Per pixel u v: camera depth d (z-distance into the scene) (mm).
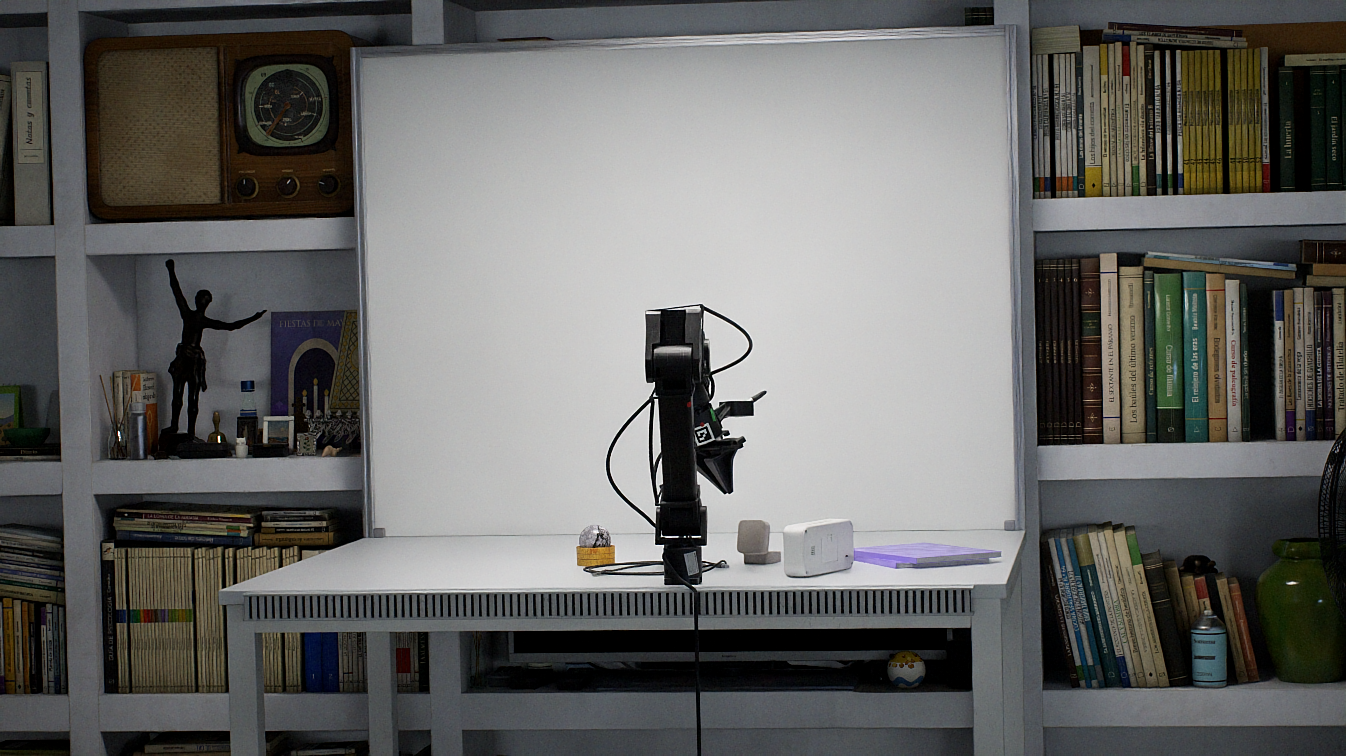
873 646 6022
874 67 5806
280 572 5292
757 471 5866
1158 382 5857
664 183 5871
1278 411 5826
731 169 5852
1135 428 5864
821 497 5851
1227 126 5866
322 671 6093
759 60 5836
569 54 5887
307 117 6064
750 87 5841
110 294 6243
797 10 6213
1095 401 5872
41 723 6143
